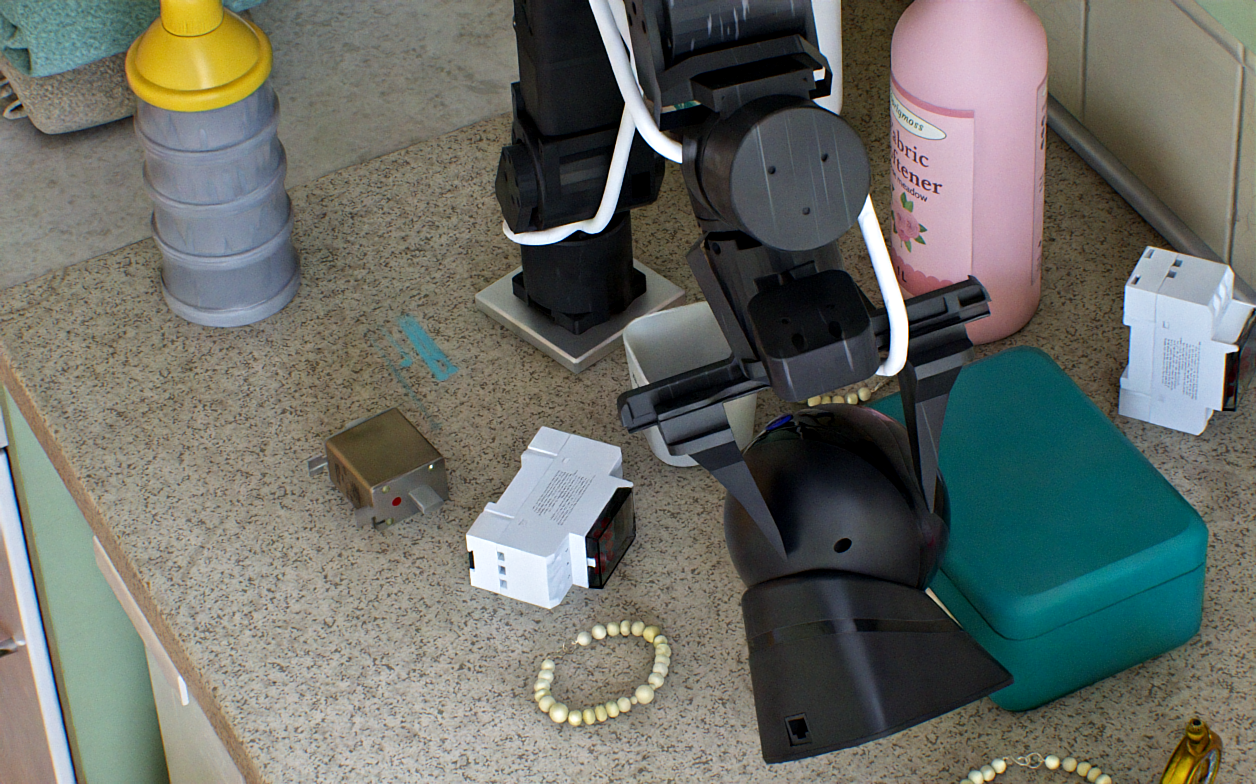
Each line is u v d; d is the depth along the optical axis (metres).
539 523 1.889
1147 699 1.827
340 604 1.903
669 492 1.955
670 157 1.620
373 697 1.852
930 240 1.986
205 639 1.888
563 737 1.826
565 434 1.939
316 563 1.926
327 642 1.883
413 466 1.935
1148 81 2.064
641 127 1.614
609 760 1.813
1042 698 1.818
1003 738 1.812
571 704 1.843
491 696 1.849
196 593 1.914
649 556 1.919
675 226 2.121
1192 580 1.820
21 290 2.105
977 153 1.941
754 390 1.663
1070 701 1.828
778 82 1.579
